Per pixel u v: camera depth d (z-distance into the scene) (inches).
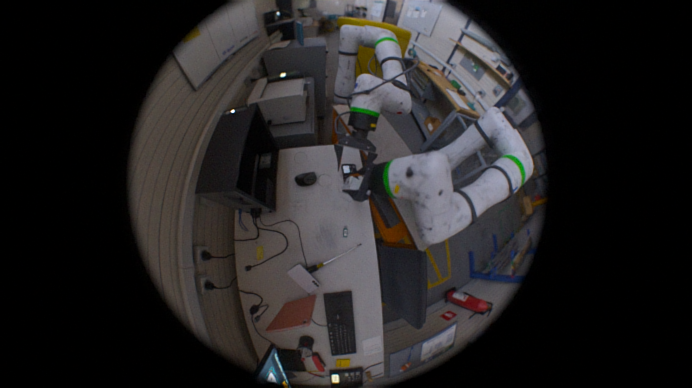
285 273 21.59
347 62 22.02
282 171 29.16
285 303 18.74
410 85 91.17
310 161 30.41
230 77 23.44
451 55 42.23
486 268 43.79
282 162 29.97
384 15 81.03
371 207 48.12
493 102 30.92
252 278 20.34
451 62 43.78
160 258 6.78
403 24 64.01
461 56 36.40
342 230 25.43
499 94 26.09
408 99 15.59
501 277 24.35
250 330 15.09
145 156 6.44
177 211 12.10
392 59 15.65
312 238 24.54
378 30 15.15
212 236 19.42
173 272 8.07
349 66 22.92
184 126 13.28
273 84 30.99
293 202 26.84
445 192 8.59
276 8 31.42
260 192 23.14
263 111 29.35
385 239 44.52
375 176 13.43
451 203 8.91
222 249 21.46
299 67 42.38
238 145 14.39
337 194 28.00
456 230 9.30
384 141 36.08
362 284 21.64
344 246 24.32
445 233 9.42
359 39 17.15
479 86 35.18
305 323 11.04
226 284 18.79
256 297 18.83
